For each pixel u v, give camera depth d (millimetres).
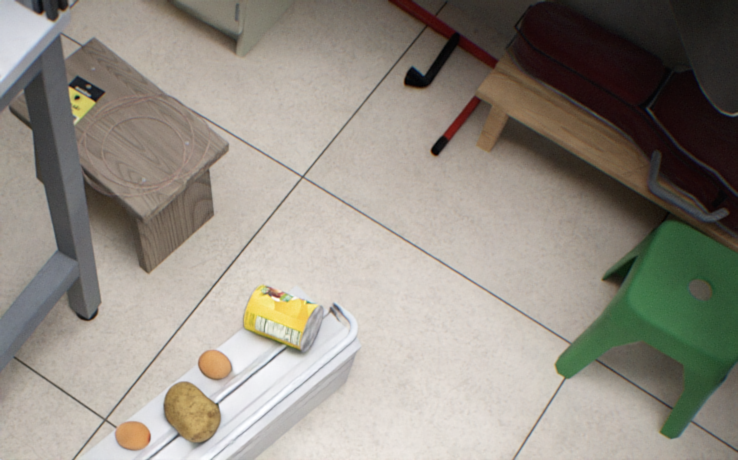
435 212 1930
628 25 1873
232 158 1956
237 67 2027
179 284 1866
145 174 1684
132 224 1755
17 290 1855
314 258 1891
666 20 1813
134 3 2074
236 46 2044
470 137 1988
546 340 1850
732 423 1808
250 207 1922
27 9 1153
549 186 1957
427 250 1903
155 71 2019
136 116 1720
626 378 1830
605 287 1889
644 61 1755
